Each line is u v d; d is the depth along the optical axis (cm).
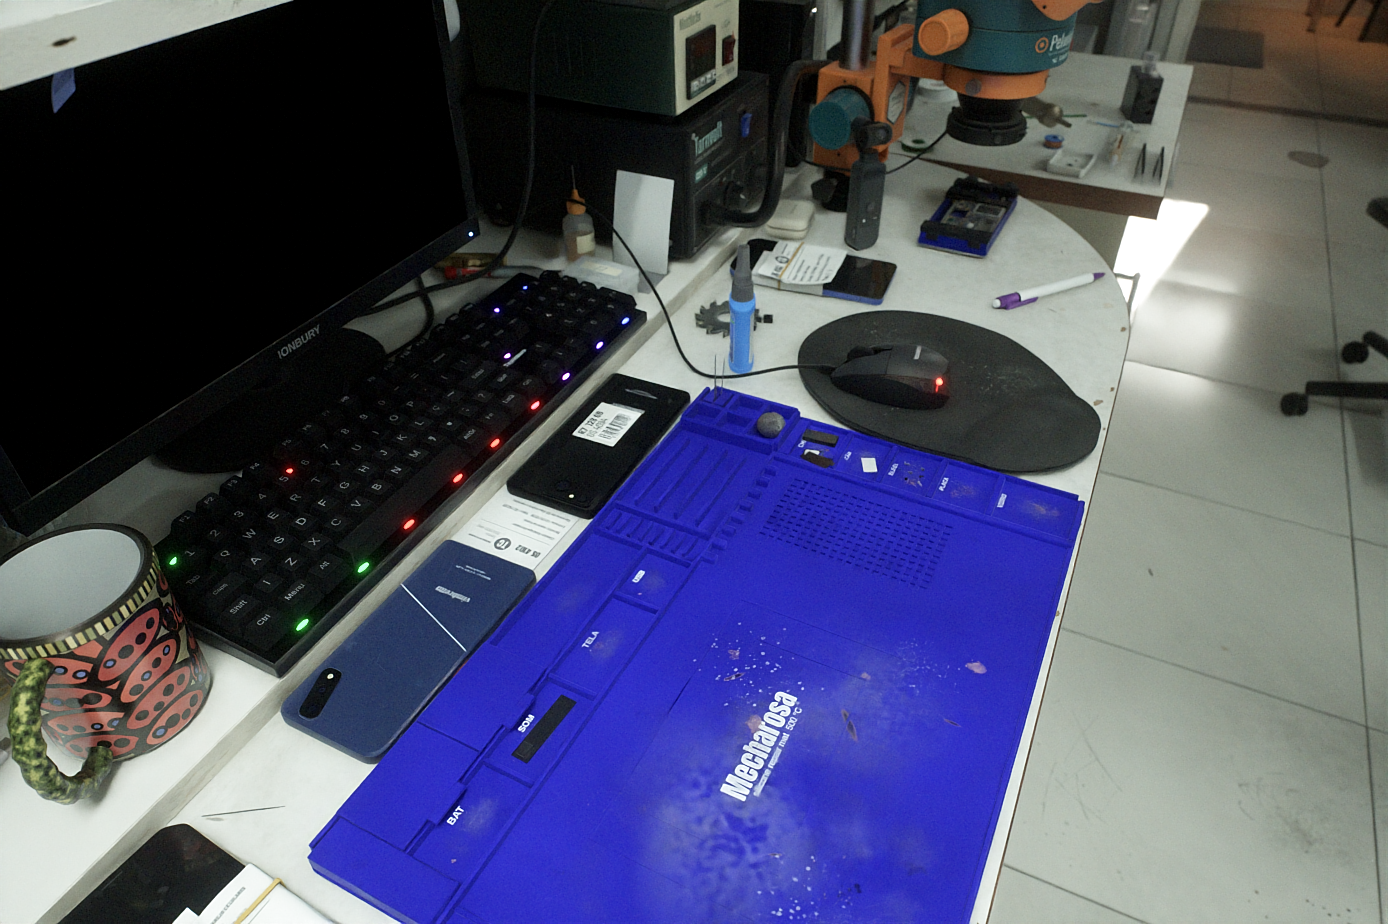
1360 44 422.5
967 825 47.3
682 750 50.9
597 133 87.2
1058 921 118.2
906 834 47.0
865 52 95.8
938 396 73.6
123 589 51.3
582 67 84.0
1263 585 162.9
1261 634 154.3
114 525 48.6
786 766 50.1
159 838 46.3
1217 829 127.6
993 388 76.8
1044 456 69.0
